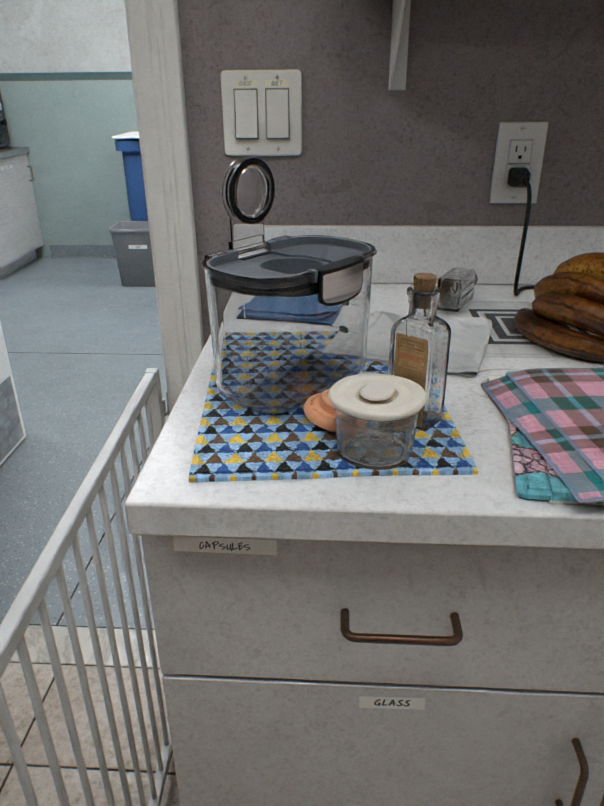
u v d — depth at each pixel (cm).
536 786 66.7
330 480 53.5
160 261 105.9
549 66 90.8
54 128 458.5
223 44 92.0
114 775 127.3
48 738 69.5
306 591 56.7
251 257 65.7
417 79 92.5
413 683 61.1
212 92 94.9
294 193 100.6
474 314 90.3
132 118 452.3
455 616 56.3
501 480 53.3
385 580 55.6
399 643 54.3
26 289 425.5
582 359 75.8
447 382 70.5
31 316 376.5
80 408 270.1
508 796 67.7
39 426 256.3
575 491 49.3
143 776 127.0
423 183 98.8
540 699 61.0
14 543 191.5
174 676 62.9
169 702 64.3
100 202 479.8
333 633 58.8
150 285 427.4
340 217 101.8
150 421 112.7
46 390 286.1
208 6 90.0
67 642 157.6
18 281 442.7
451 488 52.3
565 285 77.7
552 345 75.9
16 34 433.2
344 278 59.0
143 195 432.1
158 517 51.3
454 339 80.6
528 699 61.1
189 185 99.6
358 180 99.2
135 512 51.3
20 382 294.0
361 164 98.1
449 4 88.2
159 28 90.5
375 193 99.9
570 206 99.0
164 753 125.4
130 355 321.6
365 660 60.1
